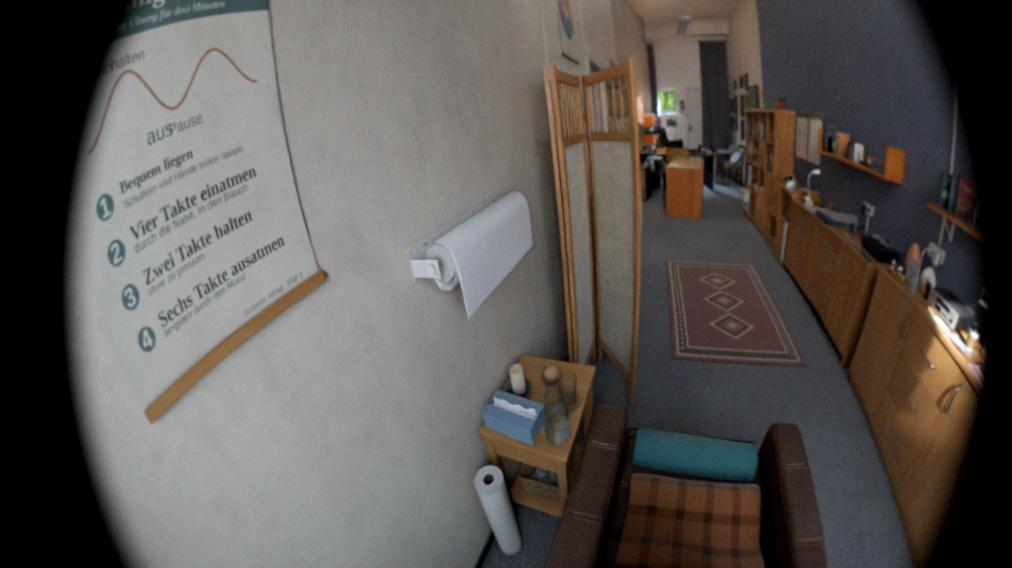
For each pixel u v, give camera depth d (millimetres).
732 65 5849
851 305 1393
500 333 1299
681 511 797
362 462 643
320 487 523
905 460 621
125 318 174
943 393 435
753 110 3567
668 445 970
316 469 519
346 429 605
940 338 496
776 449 755
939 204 561
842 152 1624
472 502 1125
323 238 545
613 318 1898
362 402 653
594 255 1969
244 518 342
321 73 479
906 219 955
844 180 1769
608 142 1492
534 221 1581
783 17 2356
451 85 886
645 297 2885
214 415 321
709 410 1656
